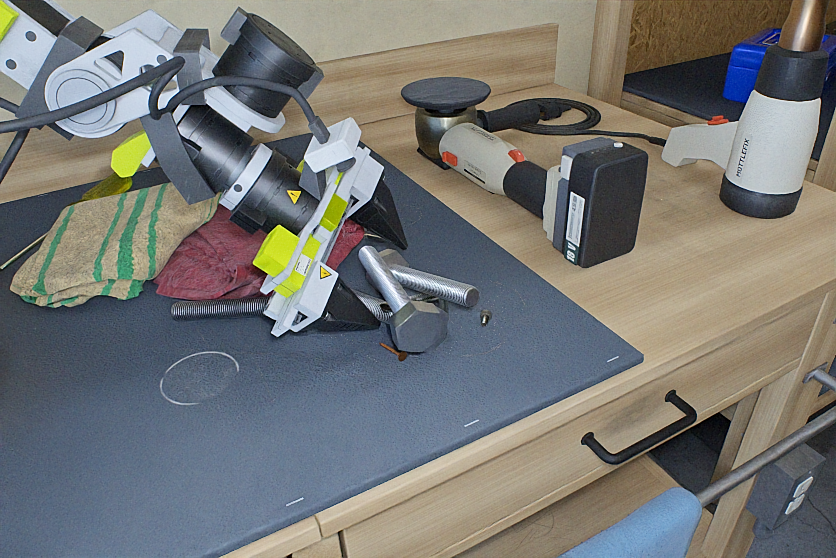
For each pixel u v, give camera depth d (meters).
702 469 1.446
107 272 0.603
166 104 0.425
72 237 0.654
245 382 0.516
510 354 0.532
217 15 0.882
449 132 0.843
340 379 0.515
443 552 0.568
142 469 0.444
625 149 0.618
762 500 0.899
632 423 0.623
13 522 0.409
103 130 0.426
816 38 0.637
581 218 0.625
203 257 0.637
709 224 0.727
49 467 0.448
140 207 0.677
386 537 0.512
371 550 0.511
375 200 0.555
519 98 1.134
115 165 0.467
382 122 1.057
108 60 0.414
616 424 0.608
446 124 0.844
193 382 0.519
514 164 0.751
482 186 0.800
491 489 0.554
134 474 0.440
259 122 0.450
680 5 1.281
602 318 0.588
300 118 0.994
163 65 0.391
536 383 0.502
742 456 0.899
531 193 0.714
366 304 0.567
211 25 0.884
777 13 1.439
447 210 0.755
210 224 0.679
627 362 0.520
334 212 0.501
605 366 0.515
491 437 0.472
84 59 0.399
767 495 0.888
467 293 0.511
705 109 1.105
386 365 0.527
